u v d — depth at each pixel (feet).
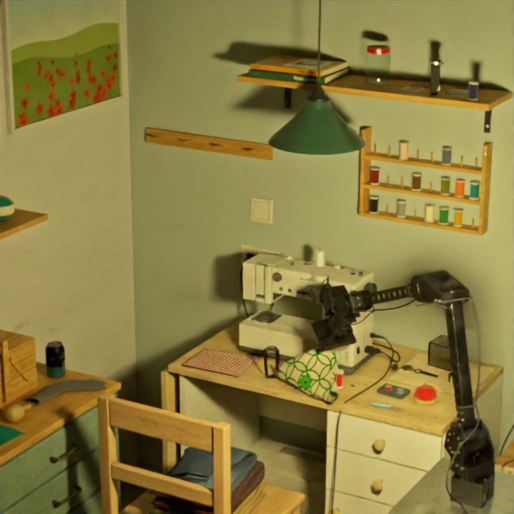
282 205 14.378
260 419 15.335
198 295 15.264
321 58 13.653
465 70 12.937
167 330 15.627
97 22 14.175
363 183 13.642
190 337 15.491
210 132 14.560
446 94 12.616
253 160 14.395
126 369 15.840
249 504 12.650
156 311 15.626
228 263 14.936
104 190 14.842
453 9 12.822
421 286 11.102
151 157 15.037
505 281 13.362
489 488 11.103
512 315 13.430
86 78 14.167
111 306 15.342
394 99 12.667
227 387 14.503
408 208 13.656
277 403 15.011
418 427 12.386
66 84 13.882
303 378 12.953
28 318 14.012
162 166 14.998
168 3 14.355
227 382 13.317
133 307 15.753
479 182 13.112
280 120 14.093
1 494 11.860
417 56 13.138
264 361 13.284
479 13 12.707
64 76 13.830
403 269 13.883
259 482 12.888
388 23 13.188
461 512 10.954
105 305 15.231
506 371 13.640
